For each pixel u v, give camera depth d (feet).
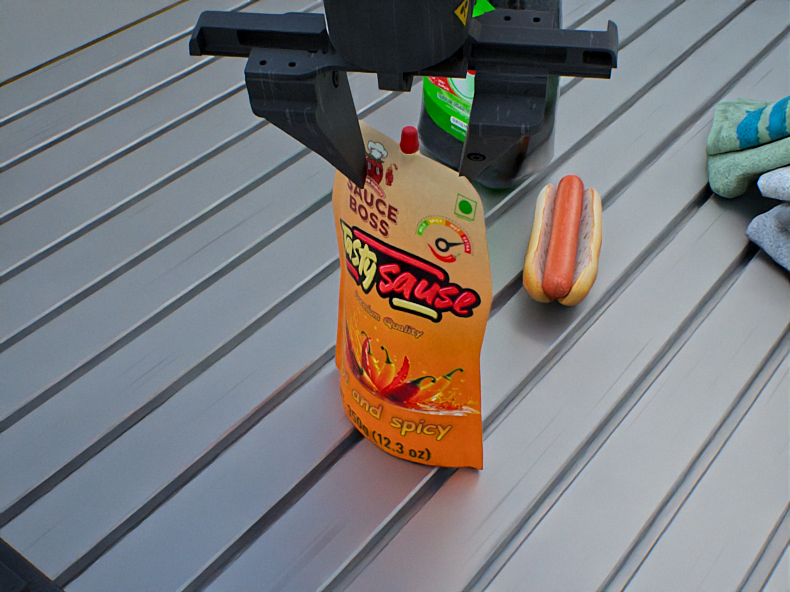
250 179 2.556
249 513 1.785
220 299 2.211
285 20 1.342
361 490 1.826
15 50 2.891
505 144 1.338
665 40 3.152
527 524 1.823
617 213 2.468
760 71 3.012
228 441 1.941
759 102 2.787
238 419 1.950
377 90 2.897
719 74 2.995
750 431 1.945
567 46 1.278
